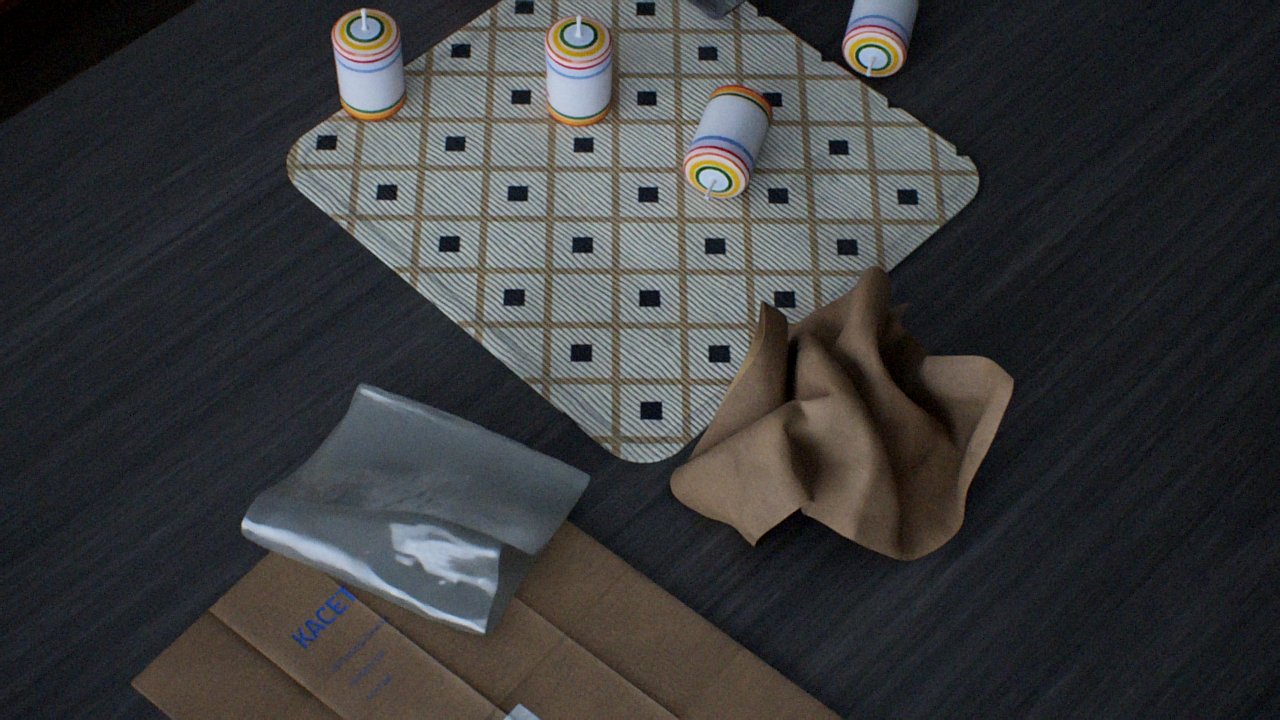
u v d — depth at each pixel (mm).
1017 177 1244
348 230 1203
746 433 1063
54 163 1229
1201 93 1289
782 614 1063
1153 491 1114
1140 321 1182
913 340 1141
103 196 1215
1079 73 1296
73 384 1135
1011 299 1189
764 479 1046
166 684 1025
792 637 1055
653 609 1058
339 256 1193
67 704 1022
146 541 1078
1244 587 1080
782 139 1253
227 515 1089
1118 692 1042
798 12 1321
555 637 1047
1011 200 1233
